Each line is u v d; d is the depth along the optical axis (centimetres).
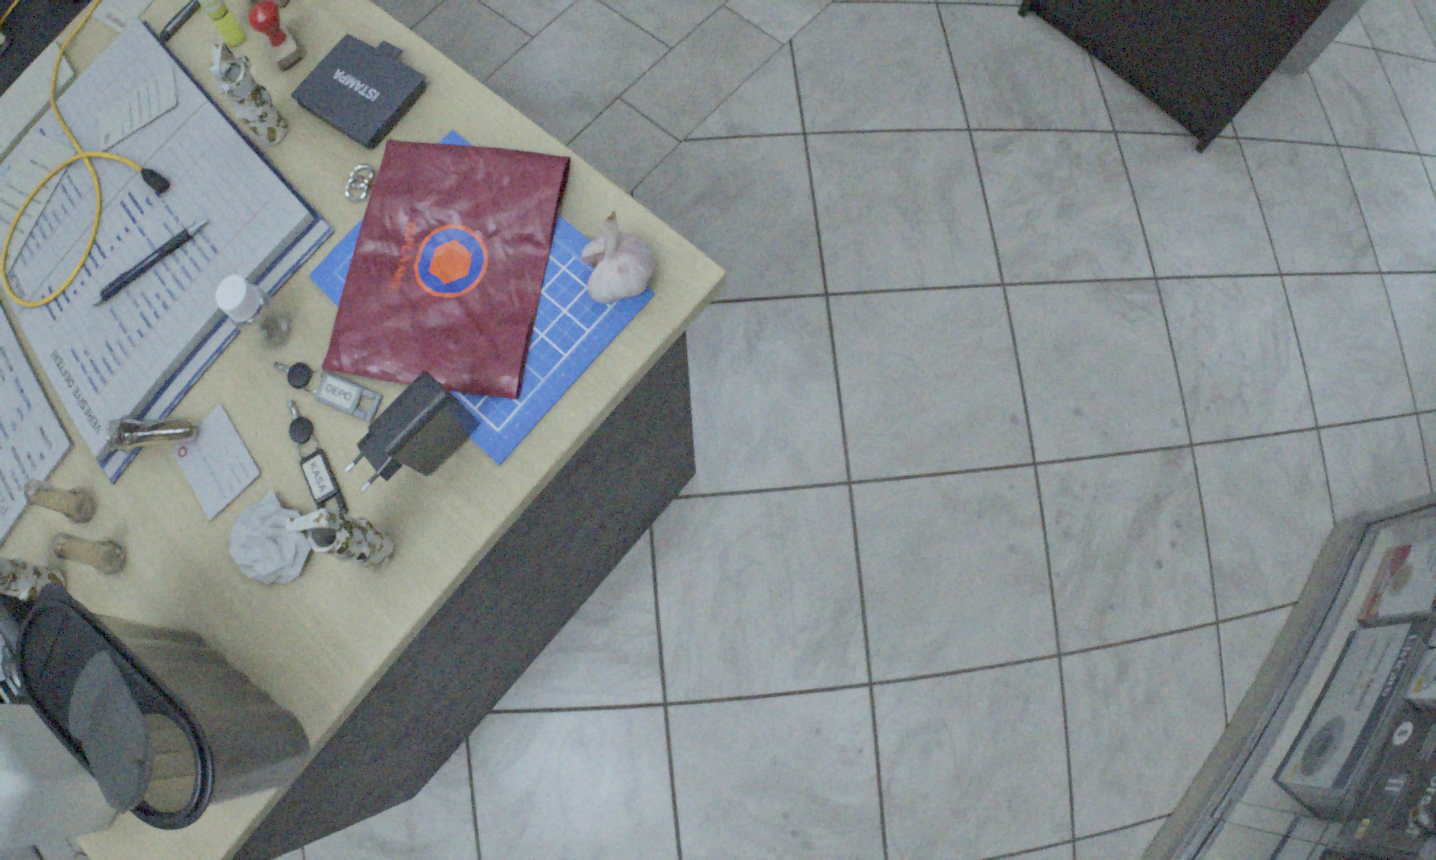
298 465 64.5
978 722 131.9
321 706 59.4
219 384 66.1
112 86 72.5
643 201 154.7
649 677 132.5
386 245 69.1
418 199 69.0
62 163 69.0
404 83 72.3
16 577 53.3
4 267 66.1
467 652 91.1
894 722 131.7
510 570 83.9
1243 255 157.3
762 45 165.3
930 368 148.0
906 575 138.3
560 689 131.4
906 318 150.3
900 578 138.1
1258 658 135.3
